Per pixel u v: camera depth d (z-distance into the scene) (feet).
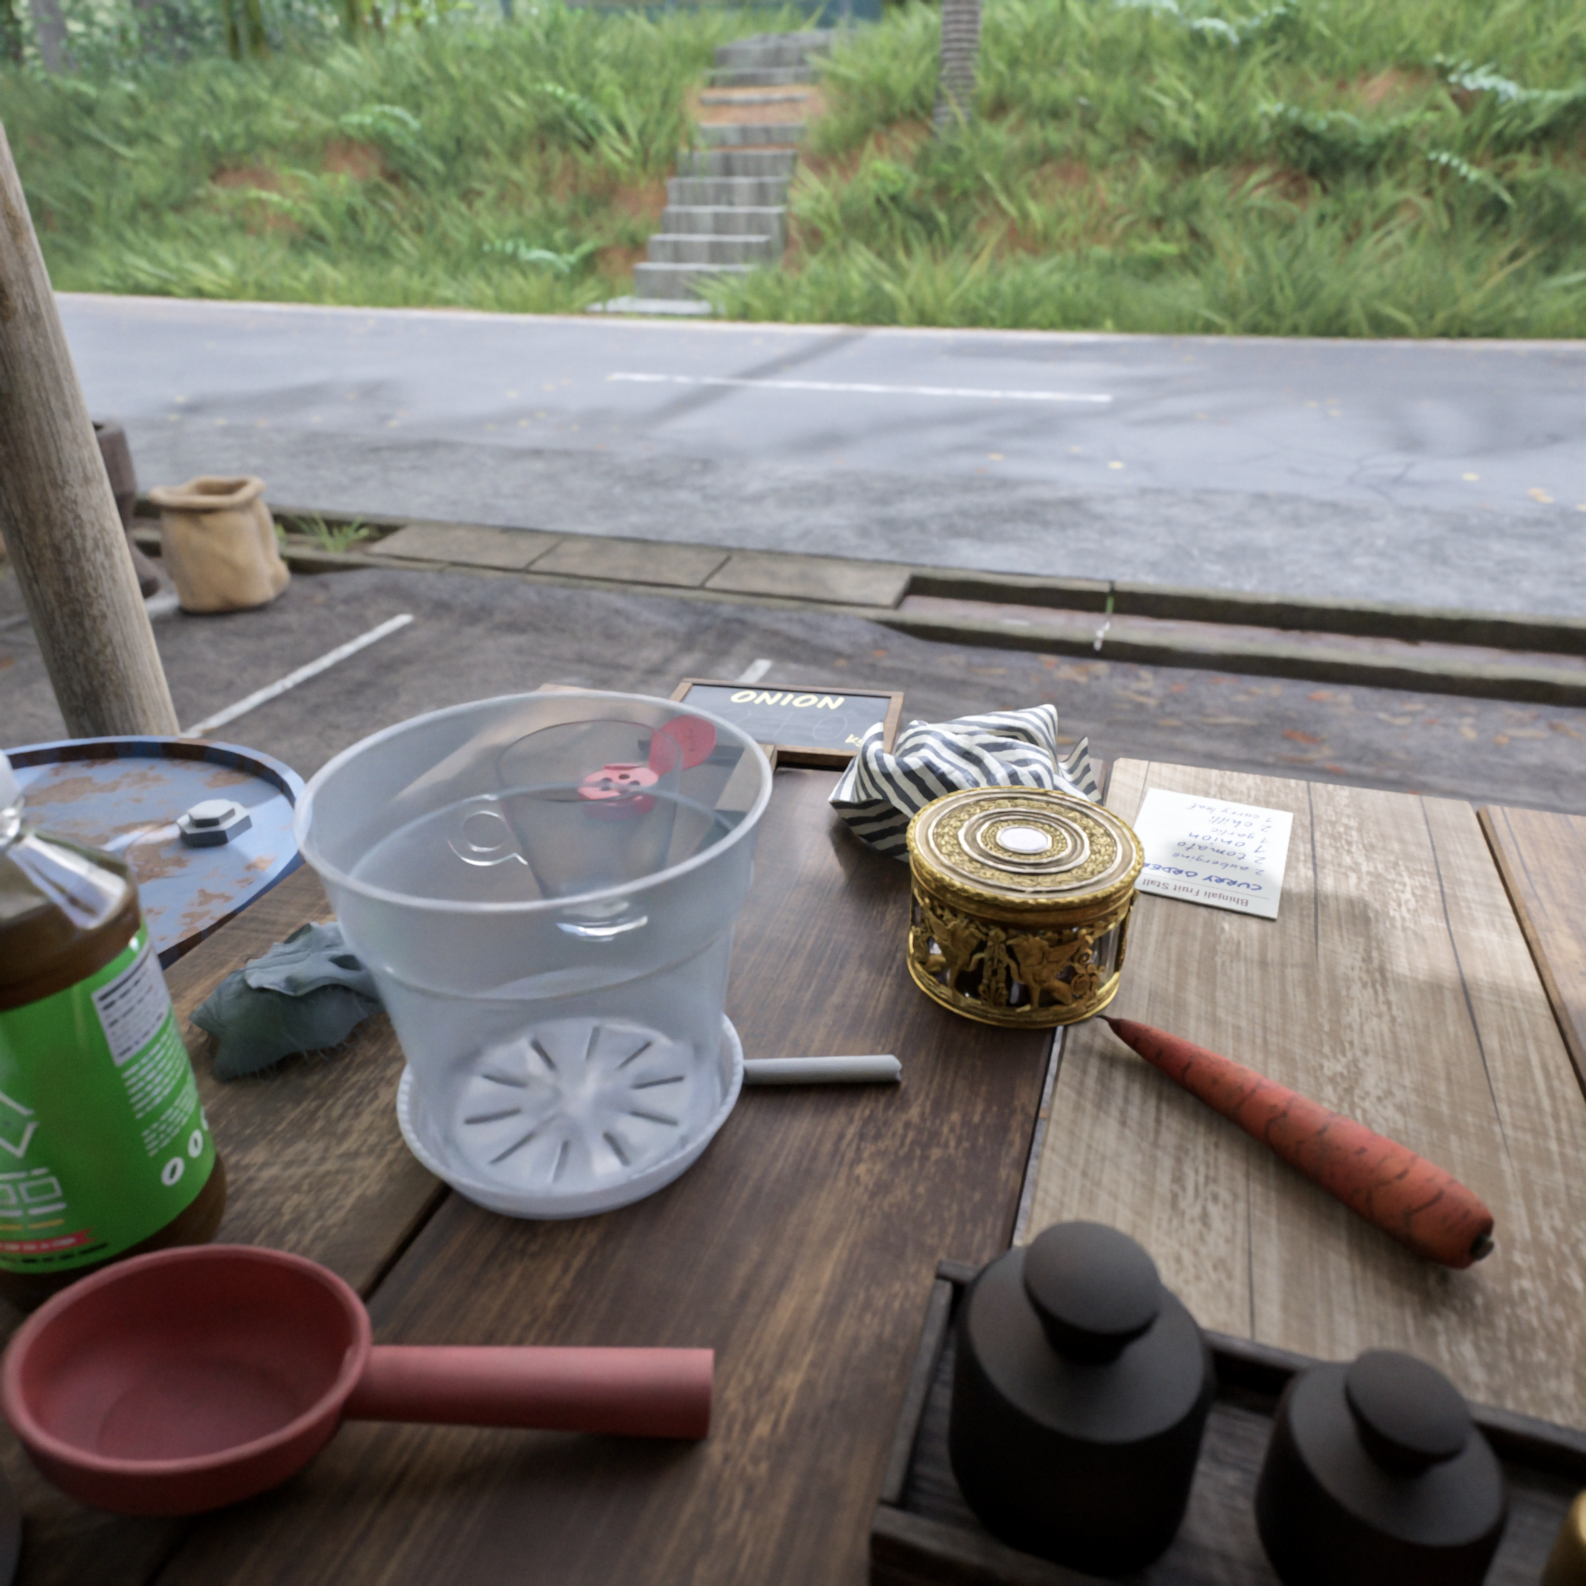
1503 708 9.081
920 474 15.053
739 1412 1.120
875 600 10.865
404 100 38.288
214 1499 0.992
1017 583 11.236
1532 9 30.554
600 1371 1.072
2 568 12.440
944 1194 1.350
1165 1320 0.976
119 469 11.034
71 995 1.082
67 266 36.753
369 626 10.887
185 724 8.999
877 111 34.396
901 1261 1.269
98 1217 1.174
